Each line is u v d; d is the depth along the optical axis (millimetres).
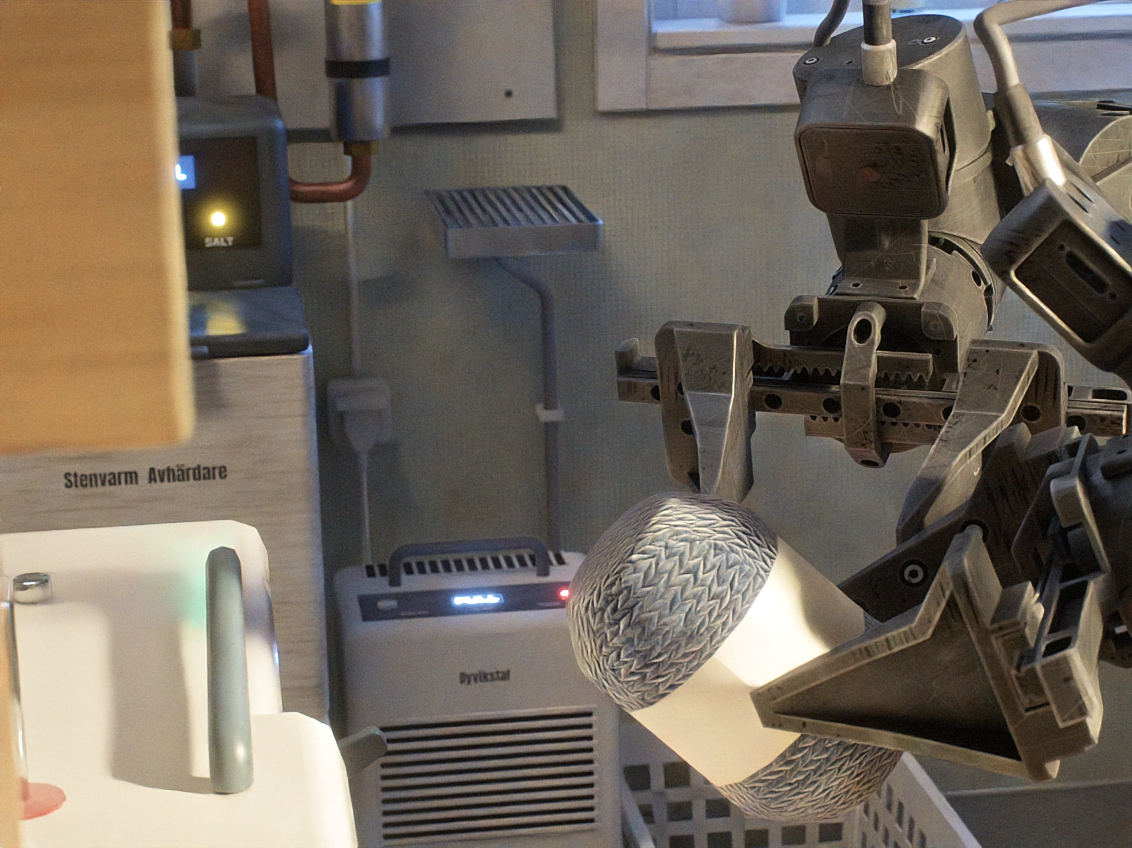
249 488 2165
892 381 814
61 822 600
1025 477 706
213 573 740
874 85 789
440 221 2417
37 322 282
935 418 804
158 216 281
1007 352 771
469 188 2614
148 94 278
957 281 842
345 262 2667
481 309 2702
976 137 856
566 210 2473
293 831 591
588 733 2410
